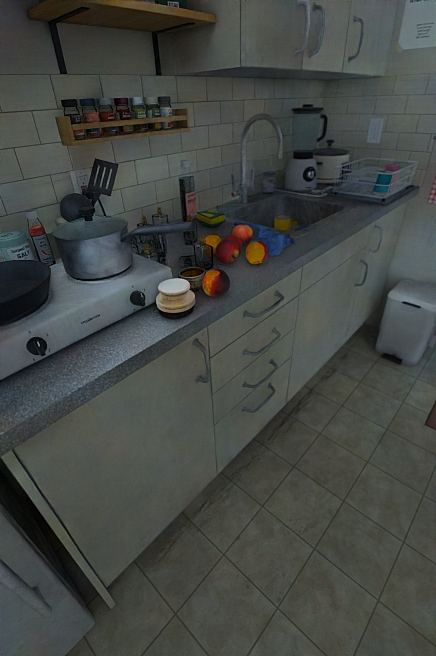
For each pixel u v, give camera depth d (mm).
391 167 1526
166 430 885
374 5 1316
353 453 1455
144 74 1060
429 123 1564
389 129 1687
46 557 813
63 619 834
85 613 904
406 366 1904
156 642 959
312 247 1061
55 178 976
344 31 1233
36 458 607
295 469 1405
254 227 1154
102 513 813
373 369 1896
